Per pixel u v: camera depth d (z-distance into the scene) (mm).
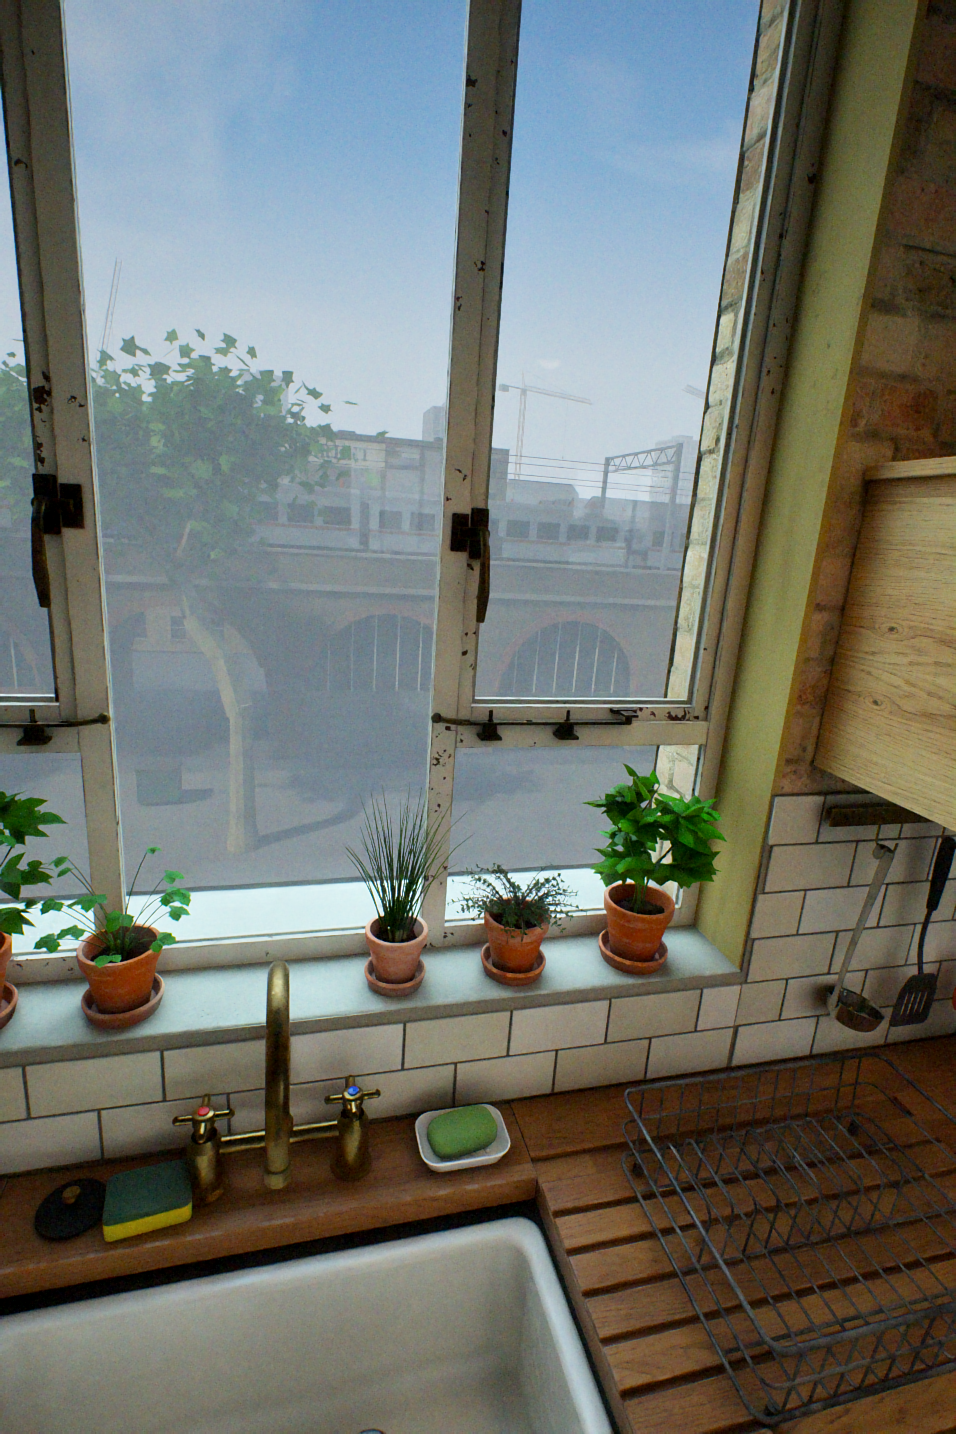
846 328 894
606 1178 939
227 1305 812
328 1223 870
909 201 854
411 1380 906
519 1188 934
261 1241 852
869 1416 699
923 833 1120
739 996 1117
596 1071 1081
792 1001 1147
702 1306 789
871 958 1166
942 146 848
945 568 831
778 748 1020
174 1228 835
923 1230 897
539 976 1056
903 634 888
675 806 1042
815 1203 933
